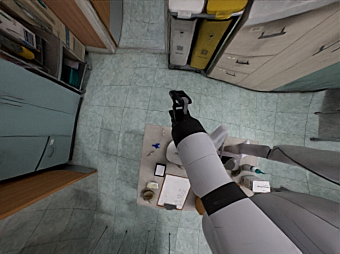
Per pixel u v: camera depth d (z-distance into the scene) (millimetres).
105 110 1569
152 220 1436
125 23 1683
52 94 1139
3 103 938
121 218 1446
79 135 1556
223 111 1528
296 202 123
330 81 1300
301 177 1434
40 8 1231
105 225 1445
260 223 89
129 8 1697
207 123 1521
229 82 1442
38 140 1096
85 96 1601
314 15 742
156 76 1585
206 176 140
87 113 1577
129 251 1413
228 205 101
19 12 1192
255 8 689
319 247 101
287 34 798
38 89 1056
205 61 1239
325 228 106
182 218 1429
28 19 1224
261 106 1519
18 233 1477
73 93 1354
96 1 1244
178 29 855
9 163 1010
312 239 103
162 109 1548
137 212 1451
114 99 1577
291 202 122
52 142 1196
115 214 1453
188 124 203
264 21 707
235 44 835
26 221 1484
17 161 1035
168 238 1409
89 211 1465
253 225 88
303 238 105
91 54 1658
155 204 730
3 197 885
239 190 114
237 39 799
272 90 1488
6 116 951
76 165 1498
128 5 1700
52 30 1275
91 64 1644
